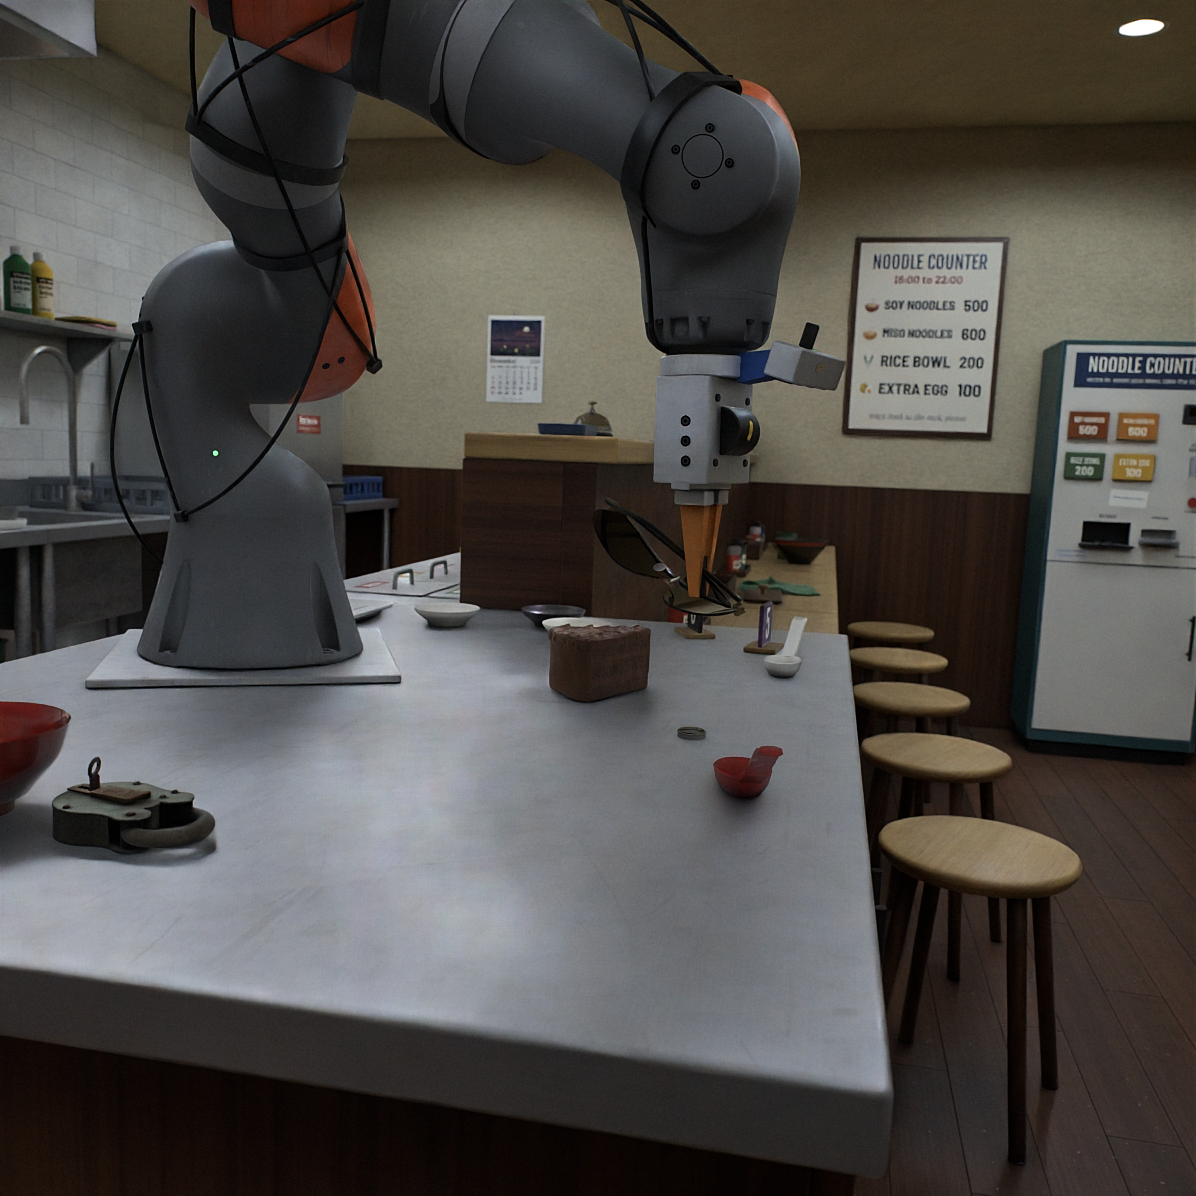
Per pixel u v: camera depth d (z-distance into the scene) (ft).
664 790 2.689
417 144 16.187
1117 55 11.959
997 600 15.295
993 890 5.708
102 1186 1.796
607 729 3.262
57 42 8.577
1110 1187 5.652
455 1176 1.660
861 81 13.060
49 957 1.714
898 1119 6.160
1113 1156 5.909
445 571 6.978
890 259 14.986
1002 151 14.592
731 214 2.523
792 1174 1.550
